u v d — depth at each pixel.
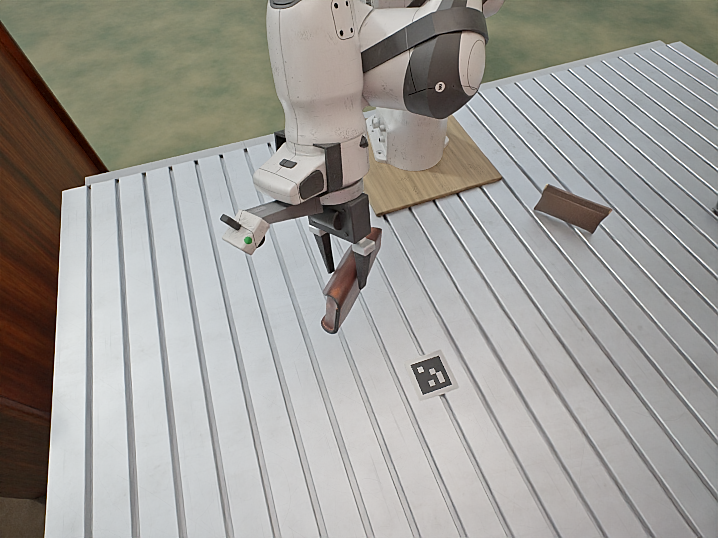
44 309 1.093
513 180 0.902
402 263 0.777
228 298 0.748
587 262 0.778
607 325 0.704
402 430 0.608
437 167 0.910
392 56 0.379
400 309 0.735
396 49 0.375
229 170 0.921
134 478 0.584
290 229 0.825
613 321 0.709
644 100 1.064
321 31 0.337
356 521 0.544
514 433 0.606
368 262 0.505
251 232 0.378
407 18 0.377
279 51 0.352
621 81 1.113
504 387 0.644
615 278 0.766
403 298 0.734
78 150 1.606
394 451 0.592
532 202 0.865
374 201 0.852
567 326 0.703
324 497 0.559
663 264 0.776
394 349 0.680
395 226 0.829
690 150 0.963
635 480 0.572
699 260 0.784
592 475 0.575
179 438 0.602
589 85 1.103
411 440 0.600
